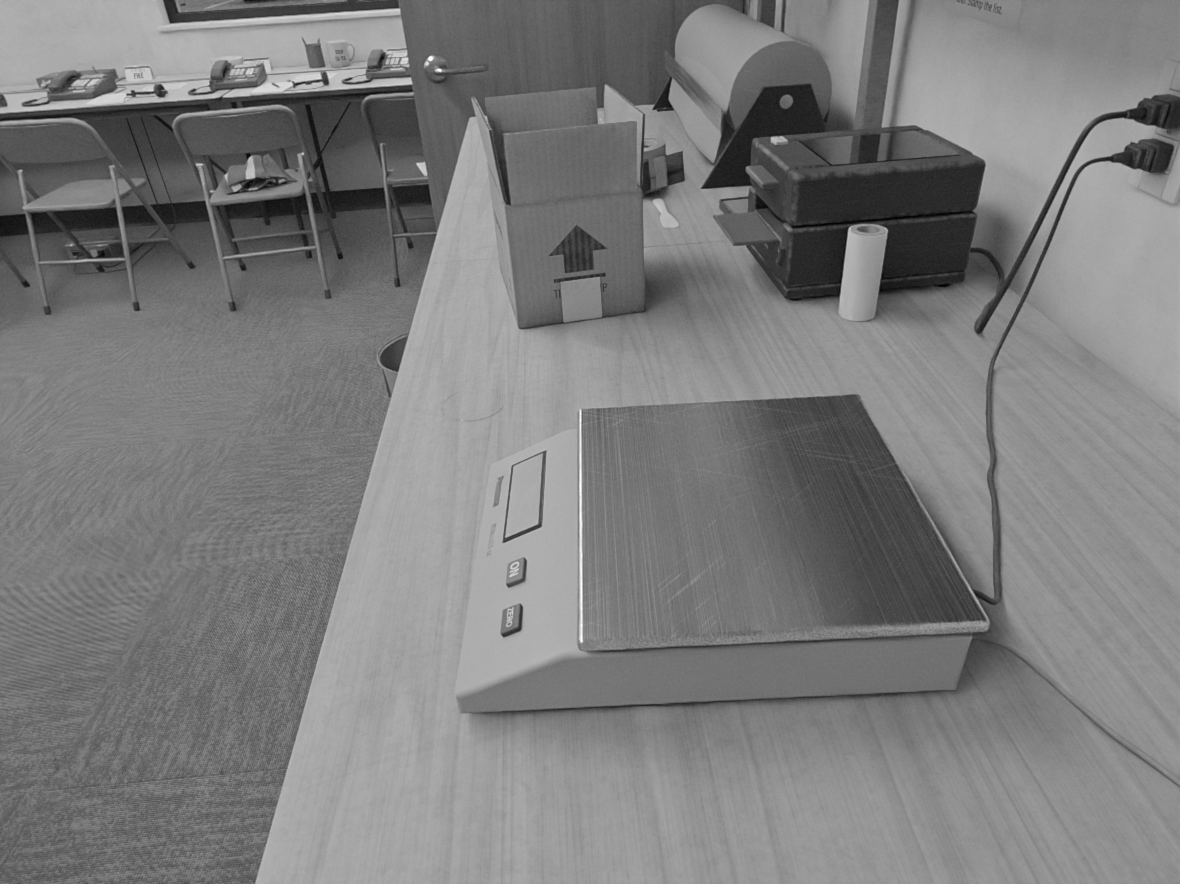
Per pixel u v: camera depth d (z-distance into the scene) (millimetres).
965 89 1114
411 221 4222
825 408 655
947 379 827
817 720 495
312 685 540
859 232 900
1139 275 810
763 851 429
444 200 2296
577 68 2175
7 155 3221
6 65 3946
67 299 3566
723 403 670
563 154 873
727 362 883
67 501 2285
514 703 497
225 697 1672
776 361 878
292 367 2902
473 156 1689
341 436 2495
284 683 1694
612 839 439
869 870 418
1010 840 427
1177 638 533
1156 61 764
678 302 1021
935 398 798
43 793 1507
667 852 432
